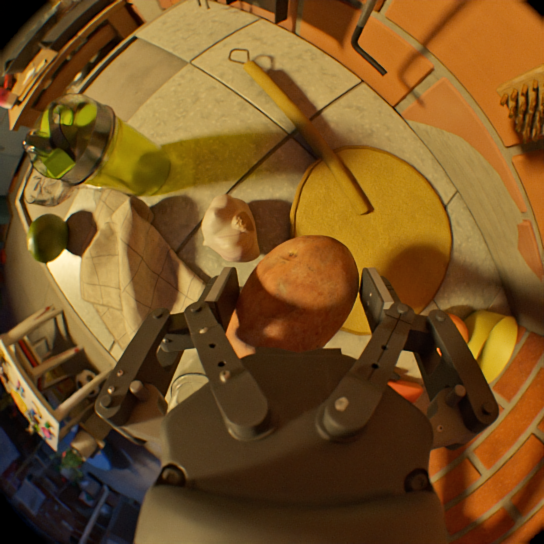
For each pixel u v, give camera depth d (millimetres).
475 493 122
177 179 228
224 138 223
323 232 234
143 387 60
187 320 89
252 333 120
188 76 202
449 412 52
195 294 242
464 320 275
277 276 122
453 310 271
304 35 199
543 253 160
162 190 229
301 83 213
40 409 523
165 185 228
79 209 223
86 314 249
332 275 120
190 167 226
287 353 76
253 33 192
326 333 122
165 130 215
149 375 70
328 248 127
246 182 233
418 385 277
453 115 163
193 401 57
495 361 247
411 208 235
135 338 77
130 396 56
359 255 242
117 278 232
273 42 197
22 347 681
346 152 218
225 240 191
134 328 229
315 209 229
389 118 224
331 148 230
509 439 150
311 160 232
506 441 152
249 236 201
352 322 258
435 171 237
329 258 123
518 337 259
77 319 250
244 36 192
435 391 70
